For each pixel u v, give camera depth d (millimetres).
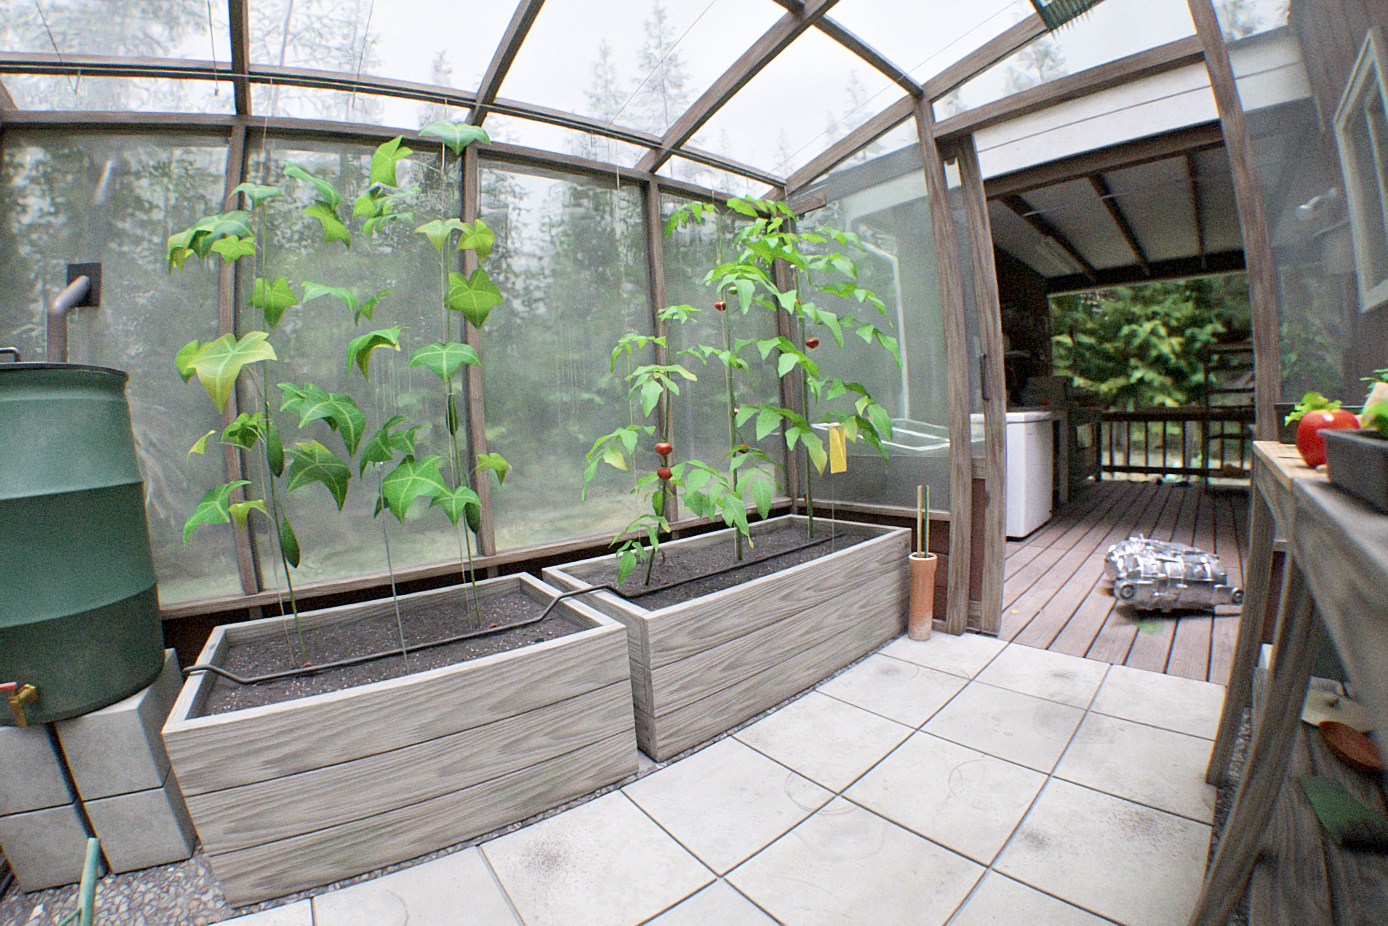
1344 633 203
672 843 1009
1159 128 1948
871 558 1849
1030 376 4929
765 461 20844
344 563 7239
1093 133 2239
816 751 1305
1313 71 1269
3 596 602
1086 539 2965
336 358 12856
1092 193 2978
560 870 932
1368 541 185
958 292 1803
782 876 884
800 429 1726
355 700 888
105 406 817
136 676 829
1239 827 405
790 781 1192
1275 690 392
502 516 11133
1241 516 2876
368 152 1563
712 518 1548
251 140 1313
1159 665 1360
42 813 627
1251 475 2214
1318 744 515
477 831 1025
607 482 16485
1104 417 5126
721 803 1134
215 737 728
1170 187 2660
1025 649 1685
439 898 832
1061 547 2876
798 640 1624
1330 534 249
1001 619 1992
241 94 1114
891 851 904
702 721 1401
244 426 1178
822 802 1096
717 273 1658
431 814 966
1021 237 4073
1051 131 2430
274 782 785
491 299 1562
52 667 661
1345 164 1150
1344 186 1243
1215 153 2110
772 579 1540
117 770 735
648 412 1299
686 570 1879
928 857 866
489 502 1722
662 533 2178
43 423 676
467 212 1628
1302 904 312
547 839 1027
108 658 765
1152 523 3095
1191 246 3723
